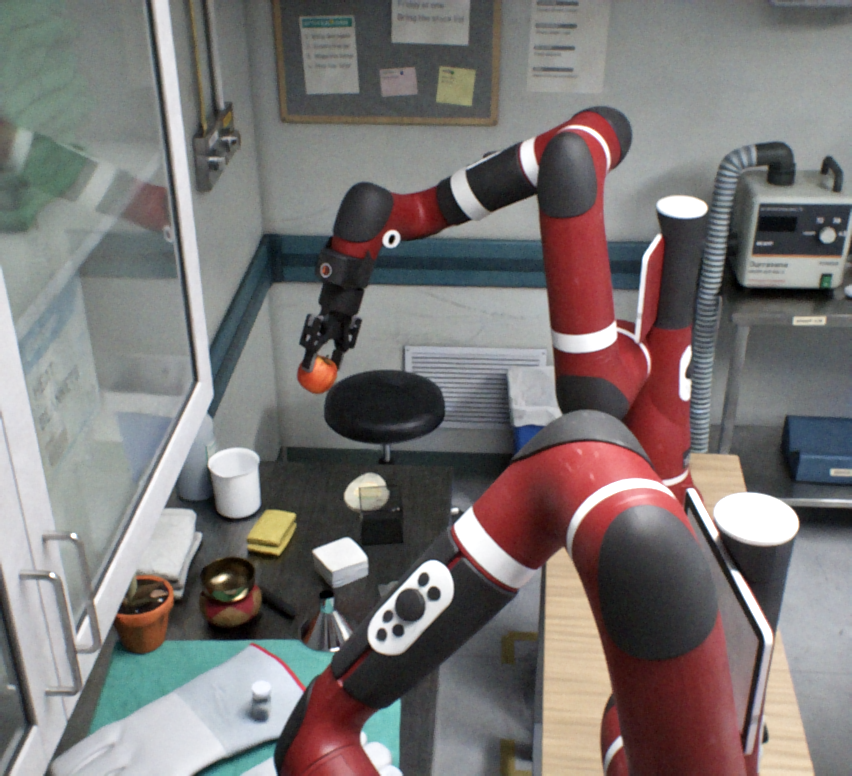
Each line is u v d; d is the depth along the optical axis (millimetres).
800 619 3311
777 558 1168
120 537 1220
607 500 963
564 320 1865
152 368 1320
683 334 2035
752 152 3062
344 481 2303
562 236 1807
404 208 2069
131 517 1250
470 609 1097
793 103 3243
